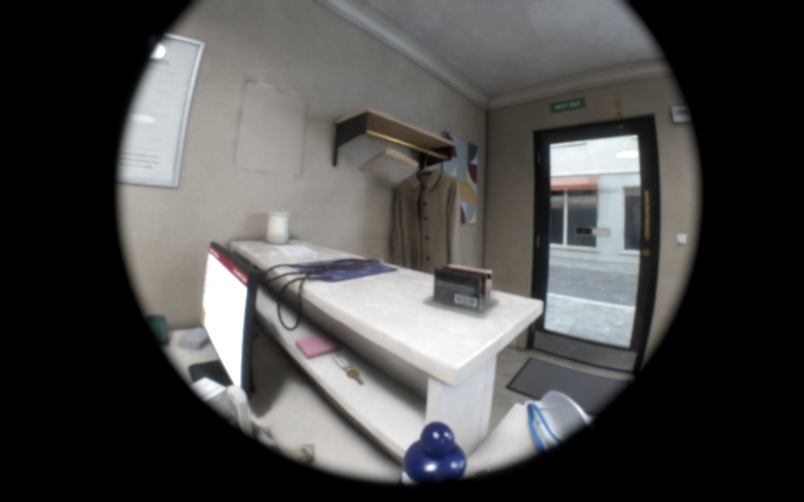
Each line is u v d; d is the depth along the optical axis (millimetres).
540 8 1386
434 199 1488
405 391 425
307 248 972
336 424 530
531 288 2316
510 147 2518
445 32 1698
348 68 1468
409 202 1647
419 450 139
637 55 1632
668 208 1600
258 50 1100
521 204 2396
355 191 1494
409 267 1558
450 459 130
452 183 1407
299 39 1245
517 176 2446
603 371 1768
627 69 1785
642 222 1768
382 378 461
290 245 1026
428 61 1972
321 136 1343
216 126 986
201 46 916
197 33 903
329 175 1374
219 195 996
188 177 913
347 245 1448
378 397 405
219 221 994
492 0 1374
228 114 1019
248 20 1056
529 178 2364
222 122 1003
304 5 1256
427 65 1980
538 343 2206
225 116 1011
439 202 1461
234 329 518
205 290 777
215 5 940
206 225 957
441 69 2089
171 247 861
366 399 397
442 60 2016
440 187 1450
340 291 482
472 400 313
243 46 1050
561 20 1457
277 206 1173
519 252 2366
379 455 446
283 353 820
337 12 1399
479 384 325
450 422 276
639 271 1745
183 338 747
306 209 1277
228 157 1022
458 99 2330
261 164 1123
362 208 1528
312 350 525
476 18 1538
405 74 1821
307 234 1278
